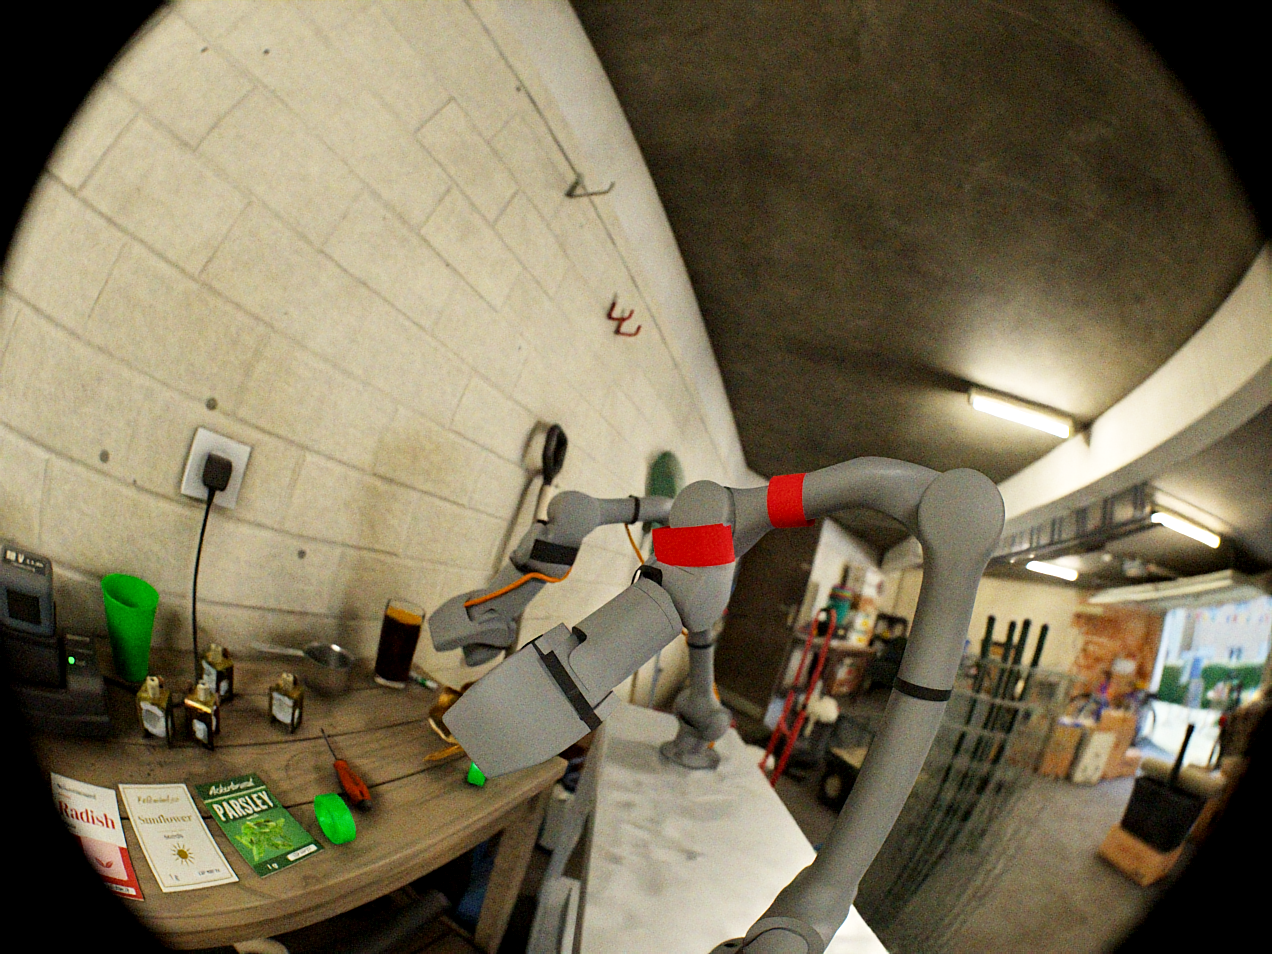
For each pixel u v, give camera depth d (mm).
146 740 115
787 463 3487
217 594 335
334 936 246
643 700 2494
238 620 365
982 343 1203
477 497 815
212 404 308
